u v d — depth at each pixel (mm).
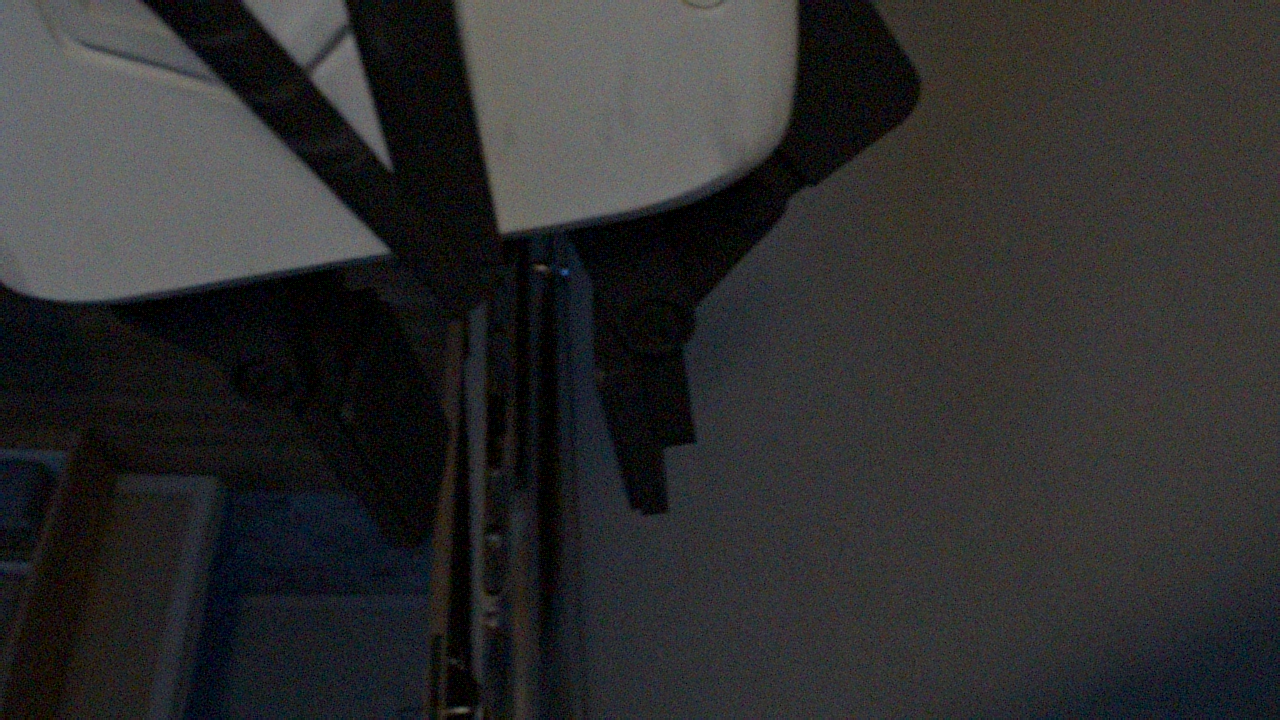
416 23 63
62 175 72
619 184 78
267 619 3524
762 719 269
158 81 66
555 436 1132
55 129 68
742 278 306
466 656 2021
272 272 83
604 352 117
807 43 91
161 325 110
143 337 2006
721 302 333
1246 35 95
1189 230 106
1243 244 97
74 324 1928
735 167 79
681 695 379
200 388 2220
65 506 2188
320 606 3604
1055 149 135
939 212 172
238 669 3362
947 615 164
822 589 225
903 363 185
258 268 82
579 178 77
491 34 67
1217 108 101
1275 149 92
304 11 64
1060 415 132
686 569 378
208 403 2286
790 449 253
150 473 2581
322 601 3620
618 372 113
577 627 802
